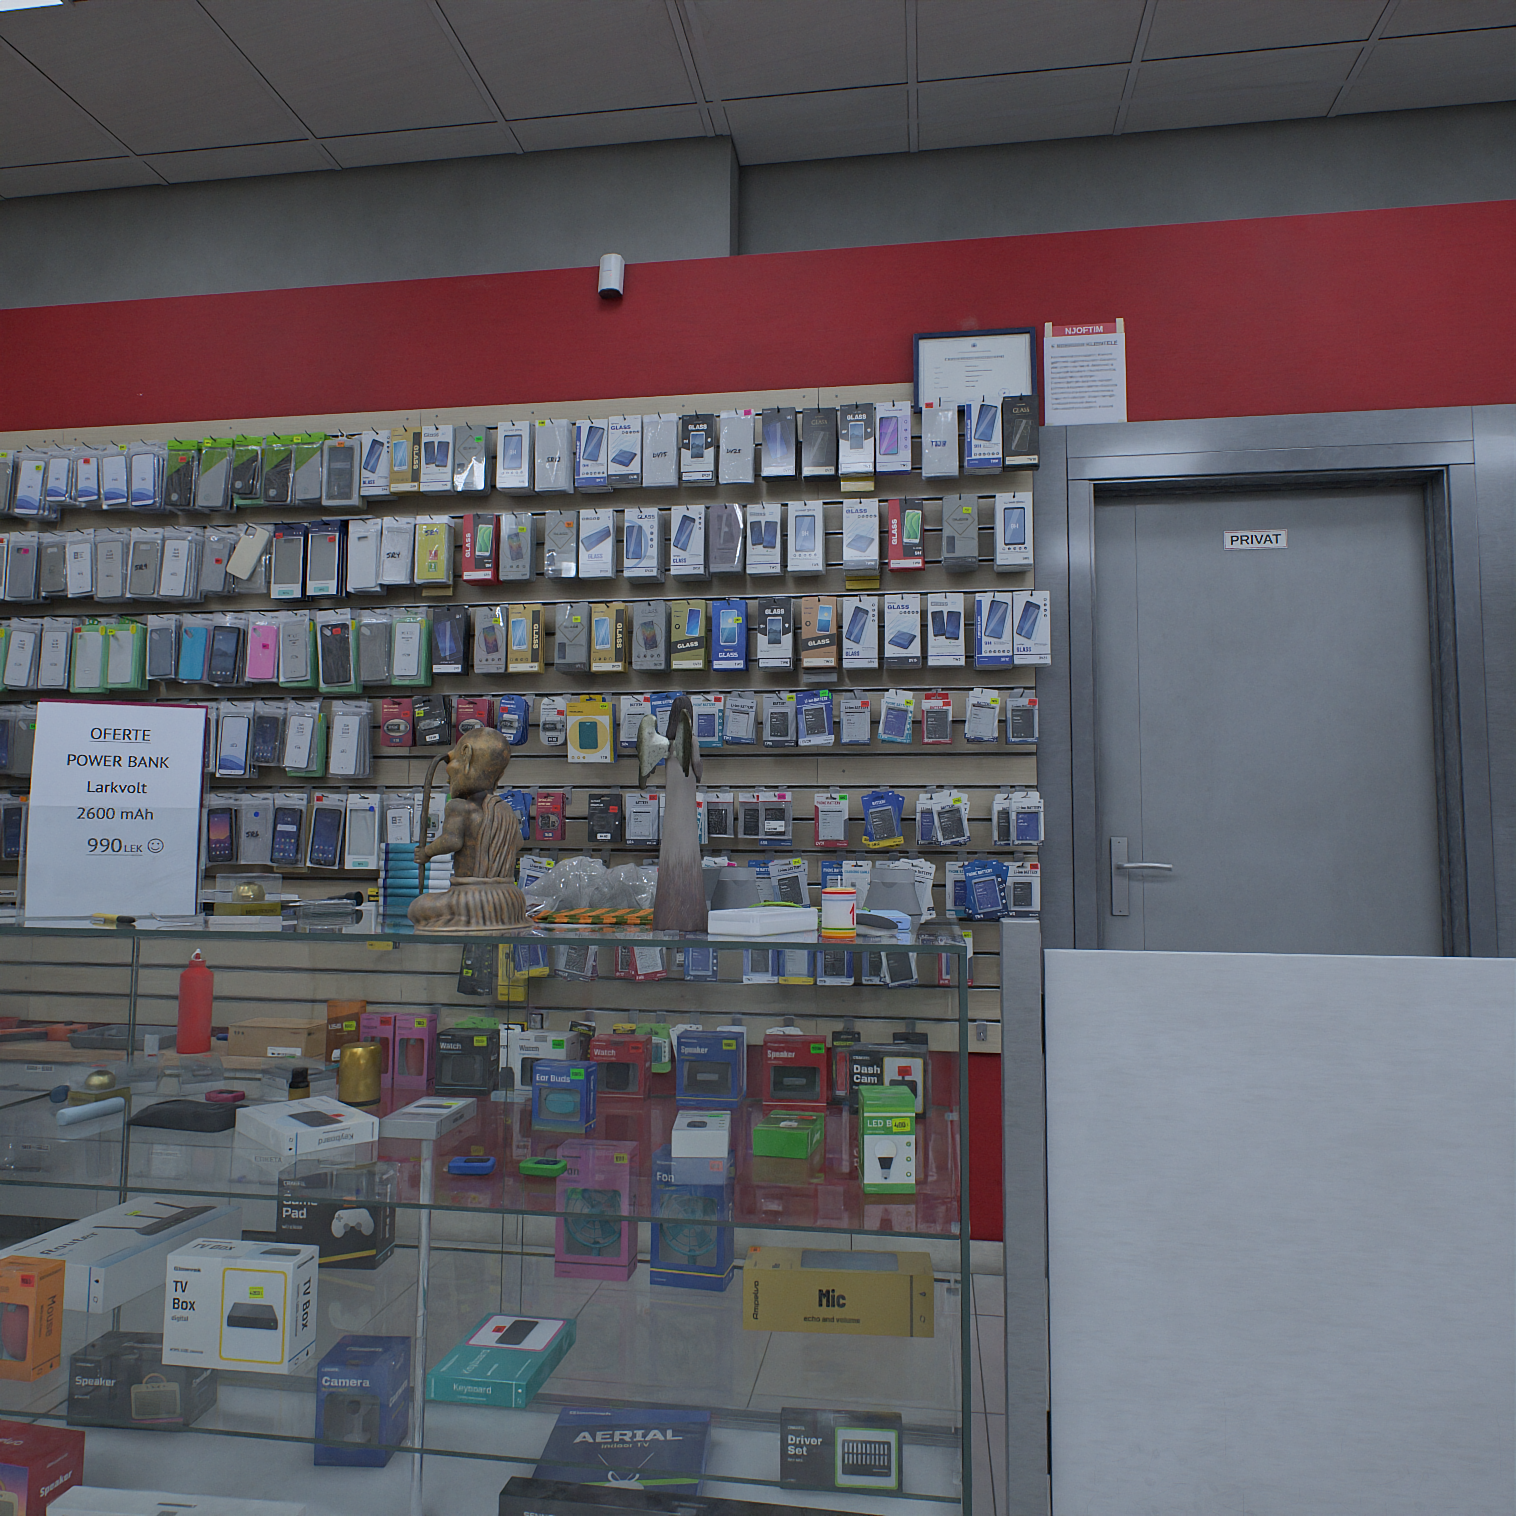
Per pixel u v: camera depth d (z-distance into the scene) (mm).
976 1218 2841
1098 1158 1462
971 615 2950
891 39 2941
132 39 2961
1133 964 1476
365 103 3209
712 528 2974
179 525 3321
